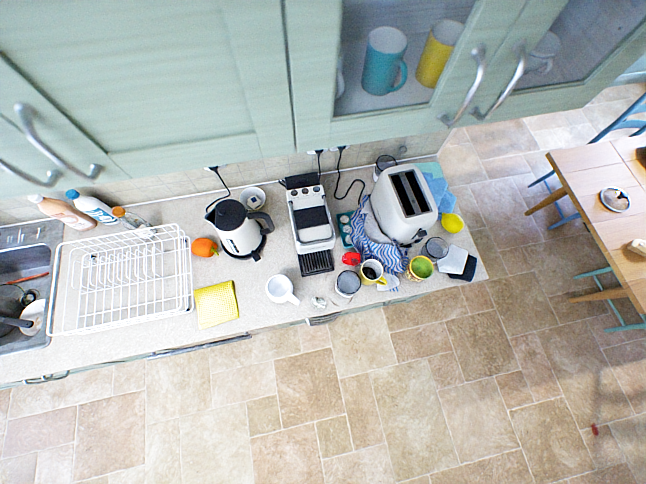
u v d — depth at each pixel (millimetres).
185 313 972
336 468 1580
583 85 554
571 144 2438
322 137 534
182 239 1043
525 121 2517
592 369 1798
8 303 1076
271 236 1081
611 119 2552
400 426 1660
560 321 1900
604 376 1786
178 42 336
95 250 1002
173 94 397
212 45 347
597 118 2552
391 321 1871
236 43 344
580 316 1916
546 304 1939
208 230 1083
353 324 1858
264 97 424
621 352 1840
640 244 1234
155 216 1098
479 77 430
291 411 1672
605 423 1694
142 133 448
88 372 1717
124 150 470
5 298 1083
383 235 997
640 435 1676
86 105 385
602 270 1803
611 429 1684
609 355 1832
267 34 342
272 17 326
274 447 1607
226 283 997
